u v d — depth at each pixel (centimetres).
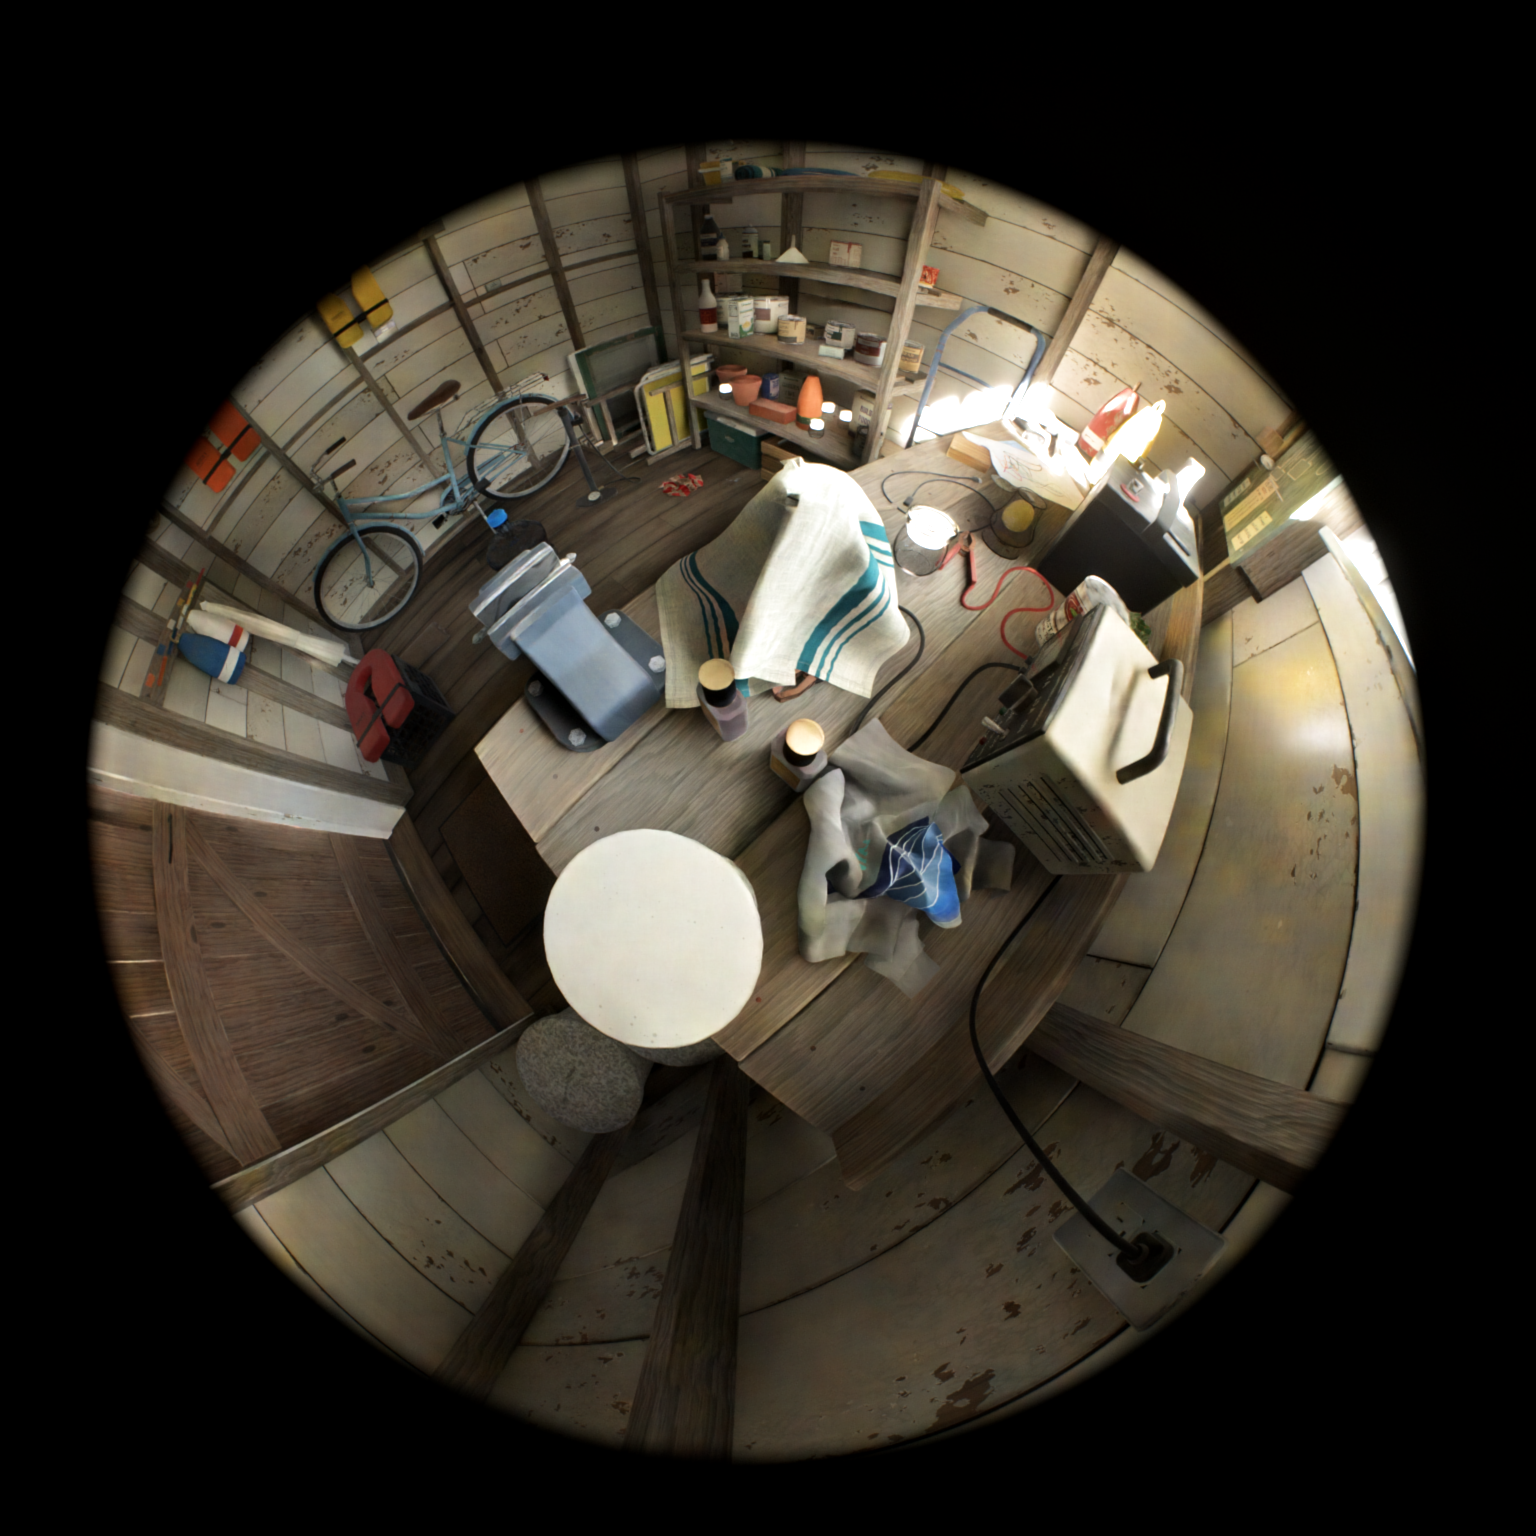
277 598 78.4
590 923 20.0
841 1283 17.2
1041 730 22.8
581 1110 68.8
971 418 87.5
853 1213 26.2
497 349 74.8
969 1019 28.7
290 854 66.2
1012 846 32.0
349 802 94.5
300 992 46.1
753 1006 33.5
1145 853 20.7
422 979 94.0
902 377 74.1
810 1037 32.9
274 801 61.7
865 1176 22.5
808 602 30.3
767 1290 19.6
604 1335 15.1
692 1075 106.8
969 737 37.9
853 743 36.3
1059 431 50.0
